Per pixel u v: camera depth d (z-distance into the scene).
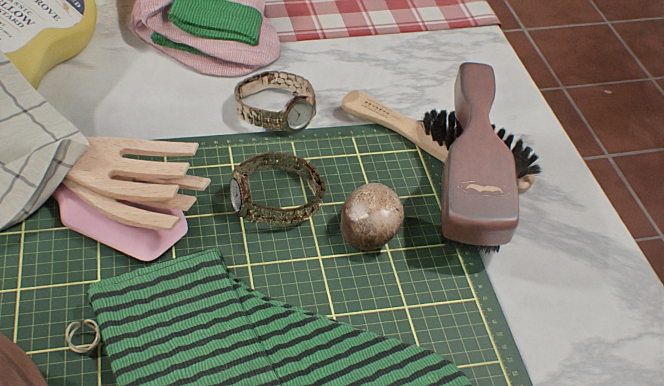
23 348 0.519
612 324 0.572
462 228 0.567
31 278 0.555
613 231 0.633
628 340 0.564
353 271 0.582
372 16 0.801
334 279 0.575
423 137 0.668
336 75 0.736
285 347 0.528
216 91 0.707
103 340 0.511
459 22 0.806
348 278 0.577
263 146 0.662
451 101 0.724
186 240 0.589
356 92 0.699
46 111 0.624
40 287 0.551
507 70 0.762
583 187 0.663
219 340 0.521
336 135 0.678
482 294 0.577
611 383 0.539
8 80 0.629
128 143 0.606
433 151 0.663
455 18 0.810
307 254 0.589
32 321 0.533
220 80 0.718
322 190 0.612
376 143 0.675
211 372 0.505
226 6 0.743
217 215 0.607
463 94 0.633
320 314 0.552
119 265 0.569
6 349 0.472
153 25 0.728
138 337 0.518
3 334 0.479
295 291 0.566
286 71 0.734
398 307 0.563
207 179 0.589
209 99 0.699
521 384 0.530
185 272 0.553
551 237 0.623
